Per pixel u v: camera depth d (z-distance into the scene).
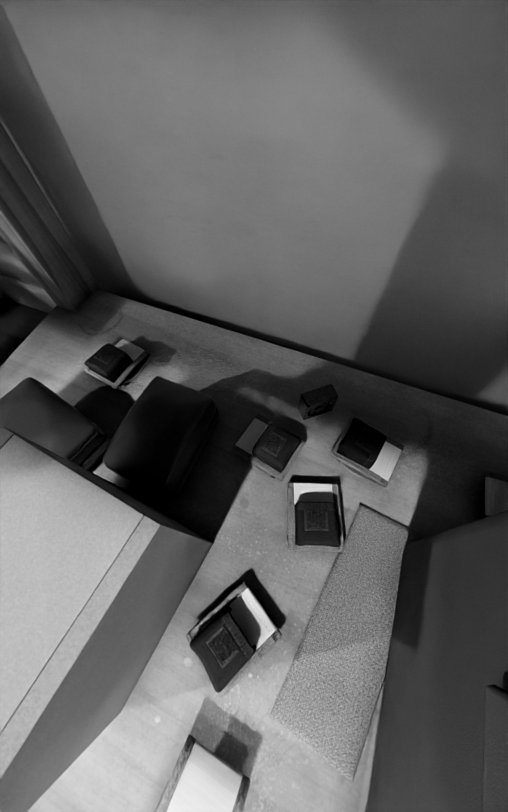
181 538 0.232
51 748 0.173
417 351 0.438
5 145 0.367
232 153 0.312
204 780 0.253
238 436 0.427
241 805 0.246
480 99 0.219
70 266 0.500
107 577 0.168
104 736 0.293
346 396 0.451
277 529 0.372
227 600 0.322
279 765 0.281
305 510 0.342
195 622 0.331
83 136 0.359
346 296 0.406
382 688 0.303
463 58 0.207
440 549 0.268
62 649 0.155
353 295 0.400
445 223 0.292
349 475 0.399
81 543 0.177
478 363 0.415
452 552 0.247
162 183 0.371
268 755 0.284
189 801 0.245
